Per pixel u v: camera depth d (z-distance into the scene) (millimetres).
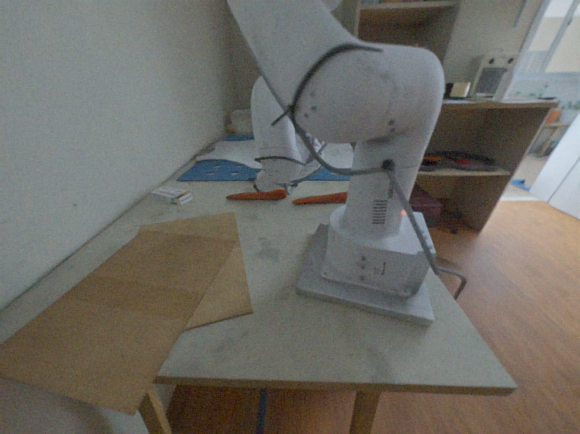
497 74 1422
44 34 390
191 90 944
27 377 245
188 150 920
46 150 394
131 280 358
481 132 1715
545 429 766
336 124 180
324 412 817
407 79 185
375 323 295
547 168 2113
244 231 481
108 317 302
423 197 1726
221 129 1332
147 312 307
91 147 481
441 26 1171
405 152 241
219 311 311
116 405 225
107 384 238
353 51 161
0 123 332
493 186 1610
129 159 592
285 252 420
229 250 416
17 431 354
